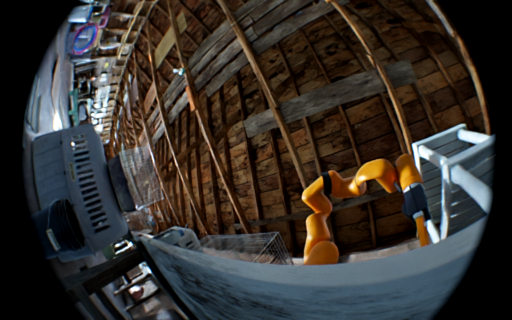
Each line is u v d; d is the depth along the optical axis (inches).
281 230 102.92
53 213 13.66
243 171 130.76
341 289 5.19
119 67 175.02
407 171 14.43
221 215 142.20
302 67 106.40
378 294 4.22
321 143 93.47
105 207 34.54
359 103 80.95
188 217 180.90
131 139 295.51
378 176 17.26
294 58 111.50
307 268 7.43
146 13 121.70
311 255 17.77
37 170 16.37
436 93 48.78
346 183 24.29
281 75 117.67
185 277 15.86
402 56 61.11
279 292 7.26
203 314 20.63
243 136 135.31
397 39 61.47
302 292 6.39
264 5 63.34
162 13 126.97
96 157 36.12
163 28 141.60
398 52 62.53
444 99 45.43
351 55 83.28
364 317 4.64
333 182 25.61
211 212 152.08
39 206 14.82
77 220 25.04
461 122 38.25
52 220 12.73
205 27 135.98
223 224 139.26
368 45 43.75
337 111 88.69
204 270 11.52
